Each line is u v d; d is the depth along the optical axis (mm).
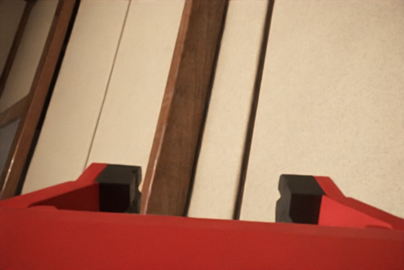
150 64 717
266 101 426
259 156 408
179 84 495
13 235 57
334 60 367
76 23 1333
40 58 1391
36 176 1119
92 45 1082
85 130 900
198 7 528
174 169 478
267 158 397
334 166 330
